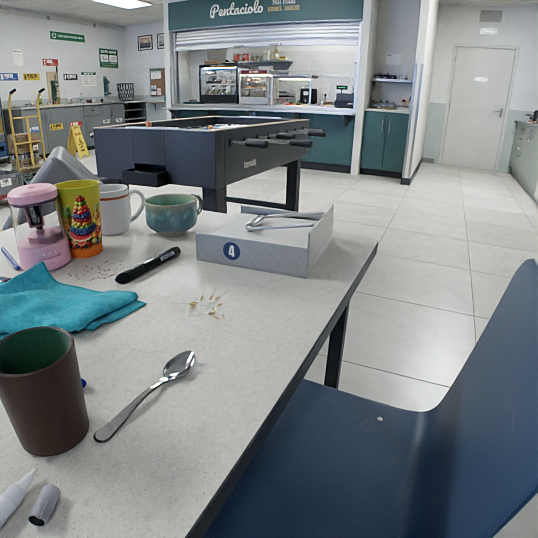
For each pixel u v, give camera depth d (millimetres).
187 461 305
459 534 370
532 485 283
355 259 703
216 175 1793
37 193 577
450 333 1844
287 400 399
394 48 5233
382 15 5130
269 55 7455
